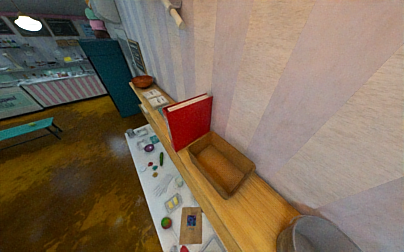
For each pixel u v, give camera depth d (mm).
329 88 261
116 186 2026
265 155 486
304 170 379
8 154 2463
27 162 2333
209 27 458
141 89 1302
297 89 309
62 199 1858
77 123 3277
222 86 529
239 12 349
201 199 769
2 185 1996
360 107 236
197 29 514
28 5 3431
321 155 324
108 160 2409
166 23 699
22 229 1579
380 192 261
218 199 487
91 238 1528
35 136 2868
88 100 4272
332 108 270
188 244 912
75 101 4107
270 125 414
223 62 471
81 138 2853
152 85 1397
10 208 1753
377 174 254
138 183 2073
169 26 685
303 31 259
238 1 339
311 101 296
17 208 1755
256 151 519
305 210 436
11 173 2157
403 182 230
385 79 202
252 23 333
